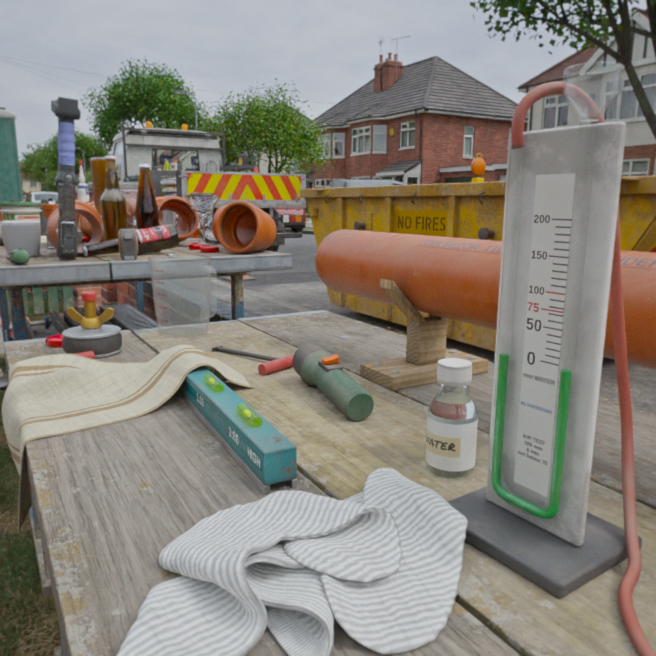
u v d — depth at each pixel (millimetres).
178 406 739
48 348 1029
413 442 630
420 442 630
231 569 353
